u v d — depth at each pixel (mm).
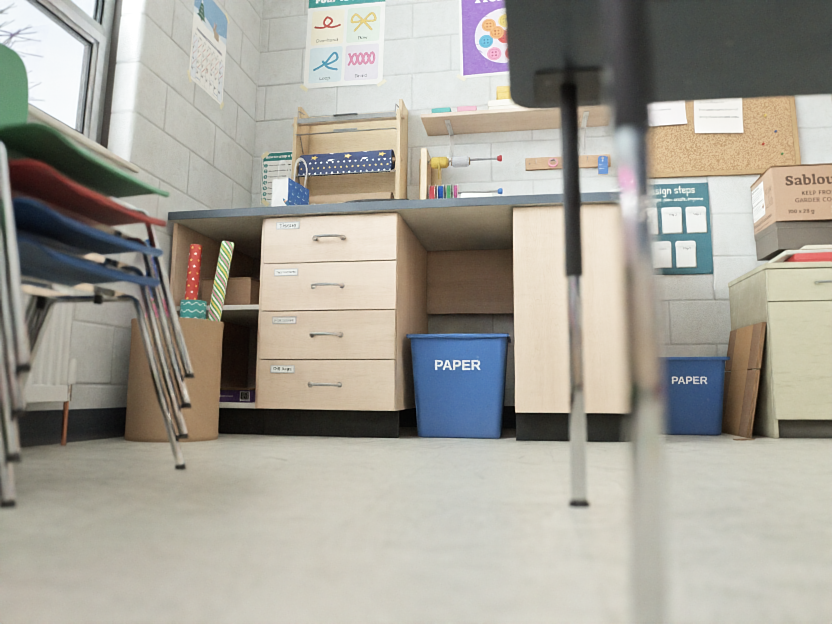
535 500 990
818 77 981
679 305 2758
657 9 815
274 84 3259
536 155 2962
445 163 2884
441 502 971
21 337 892
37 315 1394
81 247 1265
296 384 2238
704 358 2395
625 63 425
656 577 380
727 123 2809
